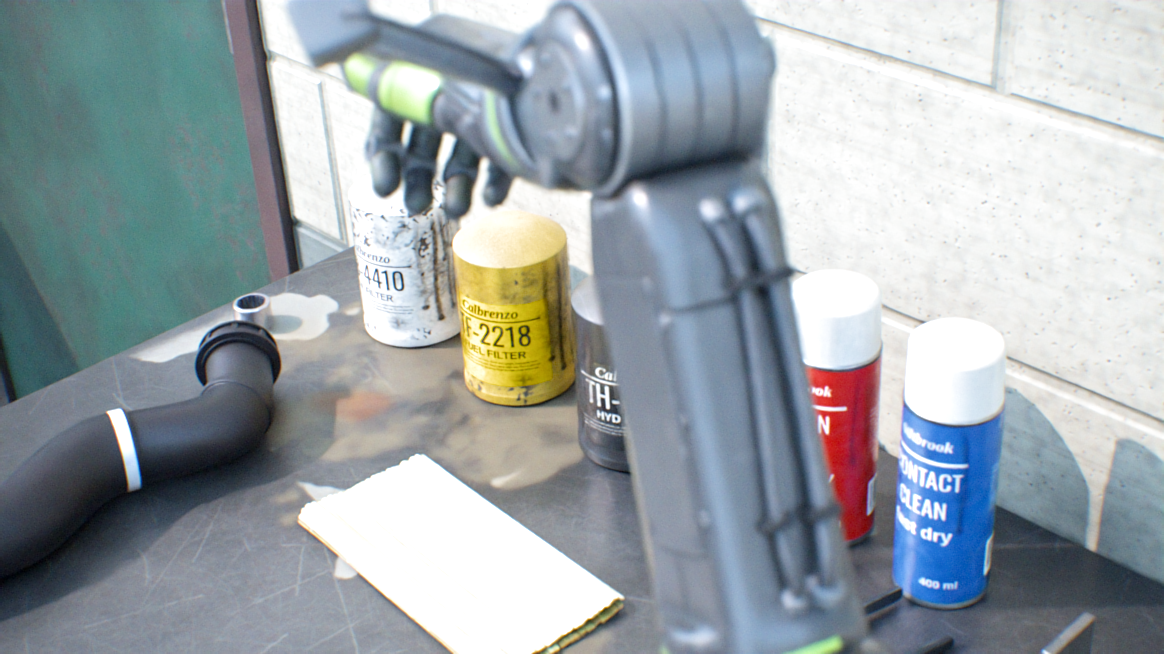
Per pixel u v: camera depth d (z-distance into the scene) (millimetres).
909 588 1175
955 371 1071
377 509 1288
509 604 1188
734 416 540
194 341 1533
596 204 559
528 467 1340
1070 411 1189
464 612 1183
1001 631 1149
